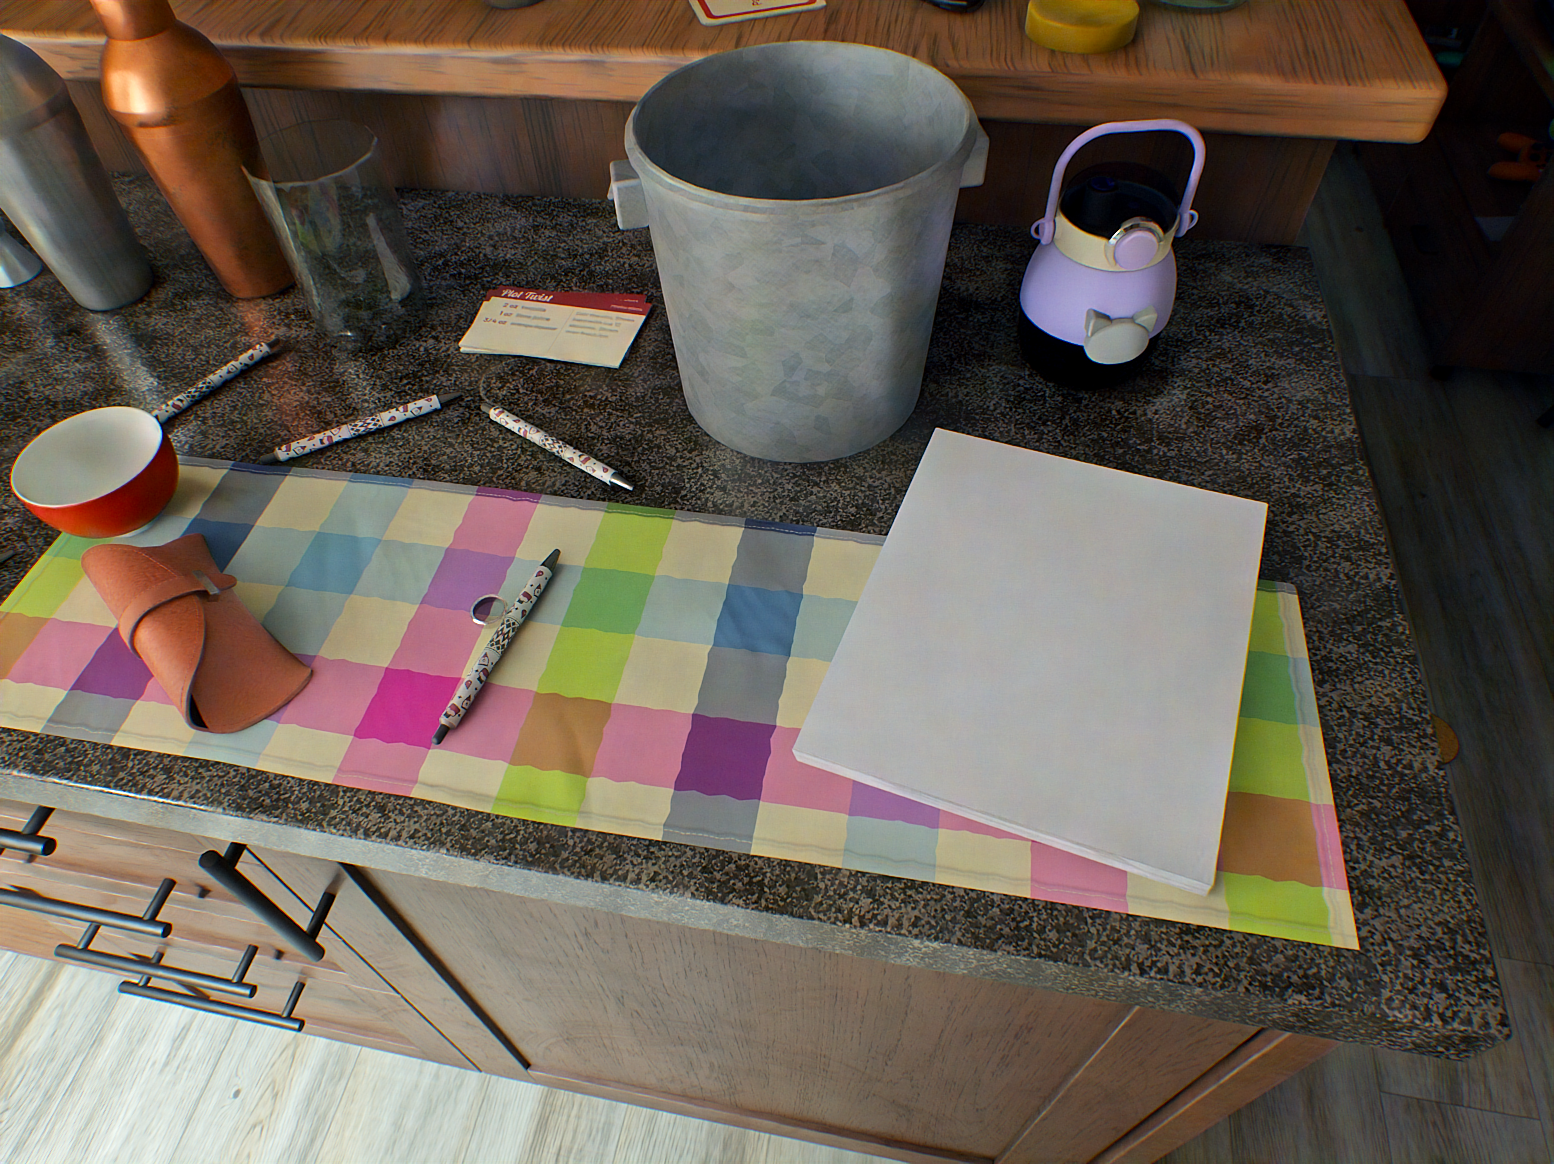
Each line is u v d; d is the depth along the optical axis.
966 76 0.664
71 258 0.756
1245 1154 1.185
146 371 0.747
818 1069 0.878
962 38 0.683
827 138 0.653
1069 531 0.585
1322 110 0.637
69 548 0.634
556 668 0.558
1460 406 1.972
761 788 0.506
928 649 0.538
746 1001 0.756
